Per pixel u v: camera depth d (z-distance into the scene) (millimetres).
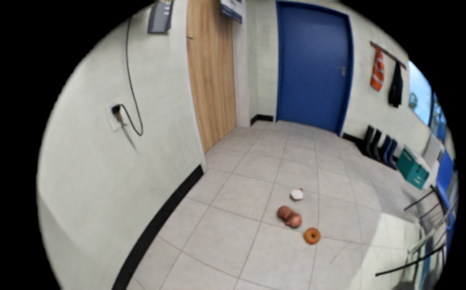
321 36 608
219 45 668
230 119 1385
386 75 453
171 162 623
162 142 526
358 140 1371
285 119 1792
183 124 616
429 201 549
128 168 387
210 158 1092
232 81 1127
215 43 616
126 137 336
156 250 540
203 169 930
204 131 1035
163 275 454
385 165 1065
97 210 261
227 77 1019
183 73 446
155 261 497
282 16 507
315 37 662
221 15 373
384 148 1086
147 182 502
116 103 226
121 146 327
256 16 544
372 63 474
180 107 546
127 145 353
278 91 1394
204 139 1071
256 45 946
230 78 1071
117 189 351
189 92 553
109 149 278
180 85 474
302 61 1046
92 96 111
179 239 596
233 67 1024
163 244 568
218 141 1297
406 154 819
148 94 343
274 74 1230
